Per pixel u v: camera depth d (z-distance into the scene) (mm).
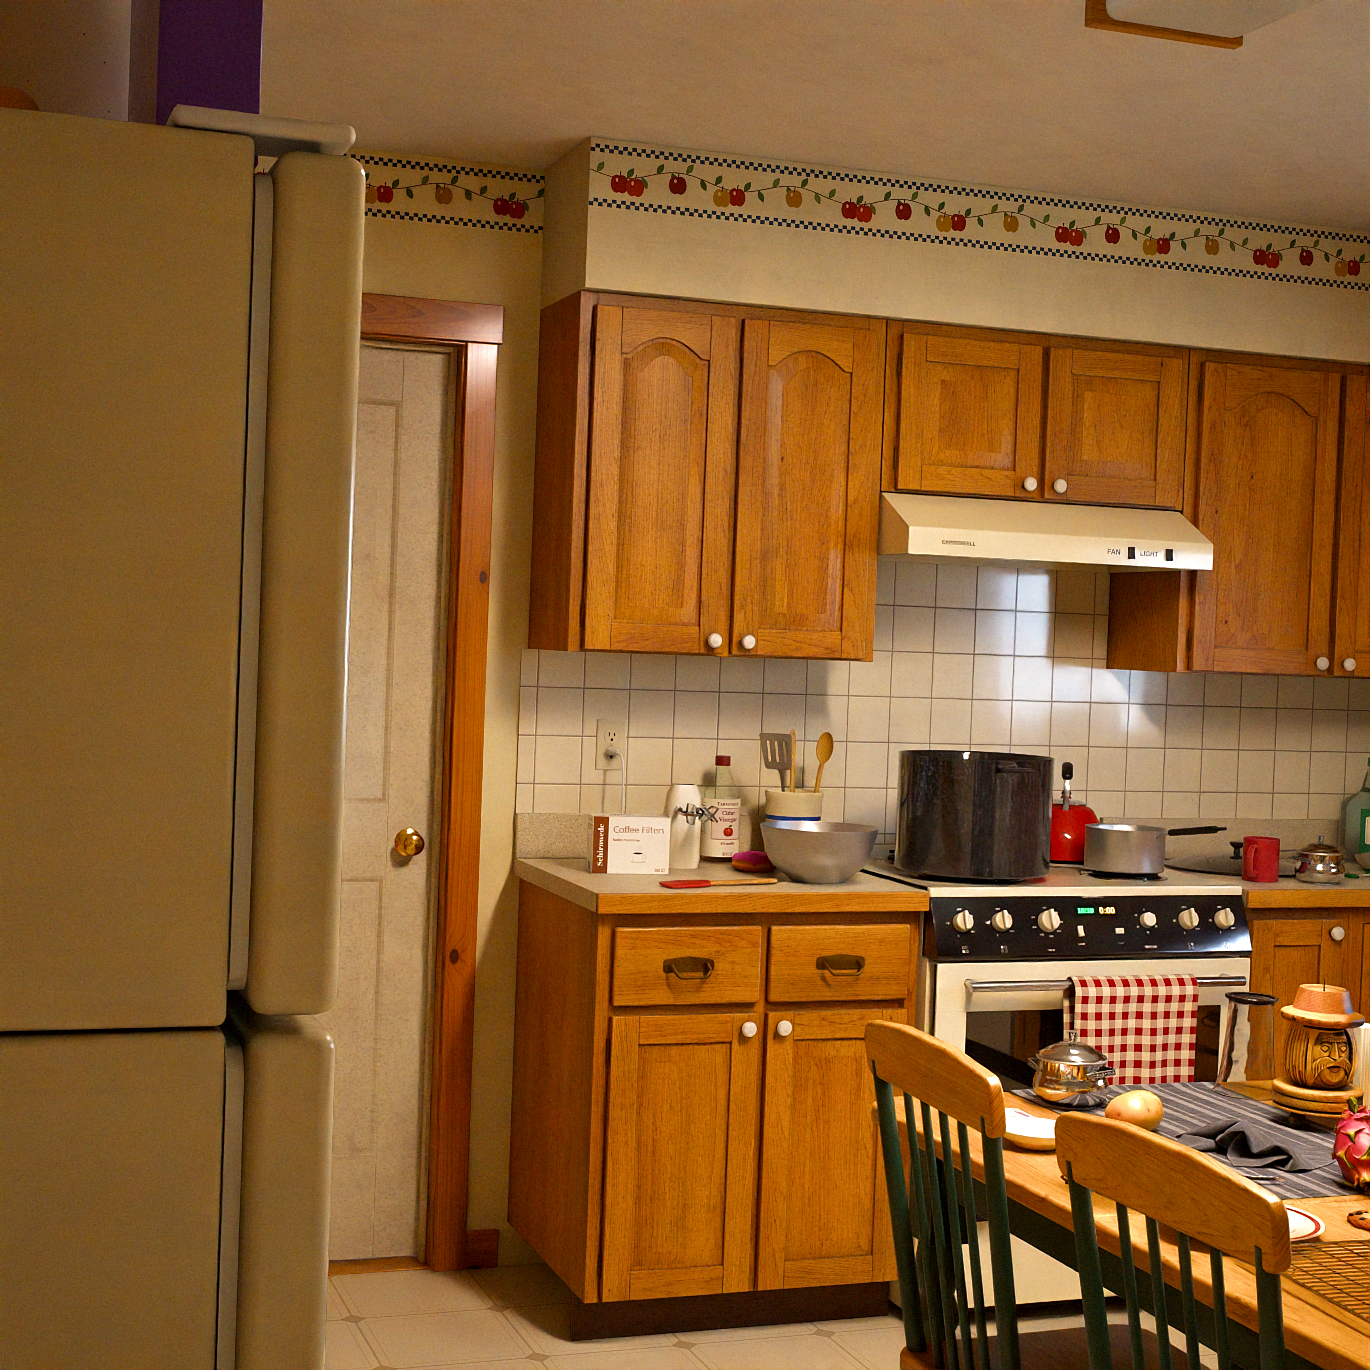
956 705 5025
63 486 1142
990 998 4341
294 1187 1198
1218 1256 2124
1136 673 5190
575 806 4713
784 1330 4331
